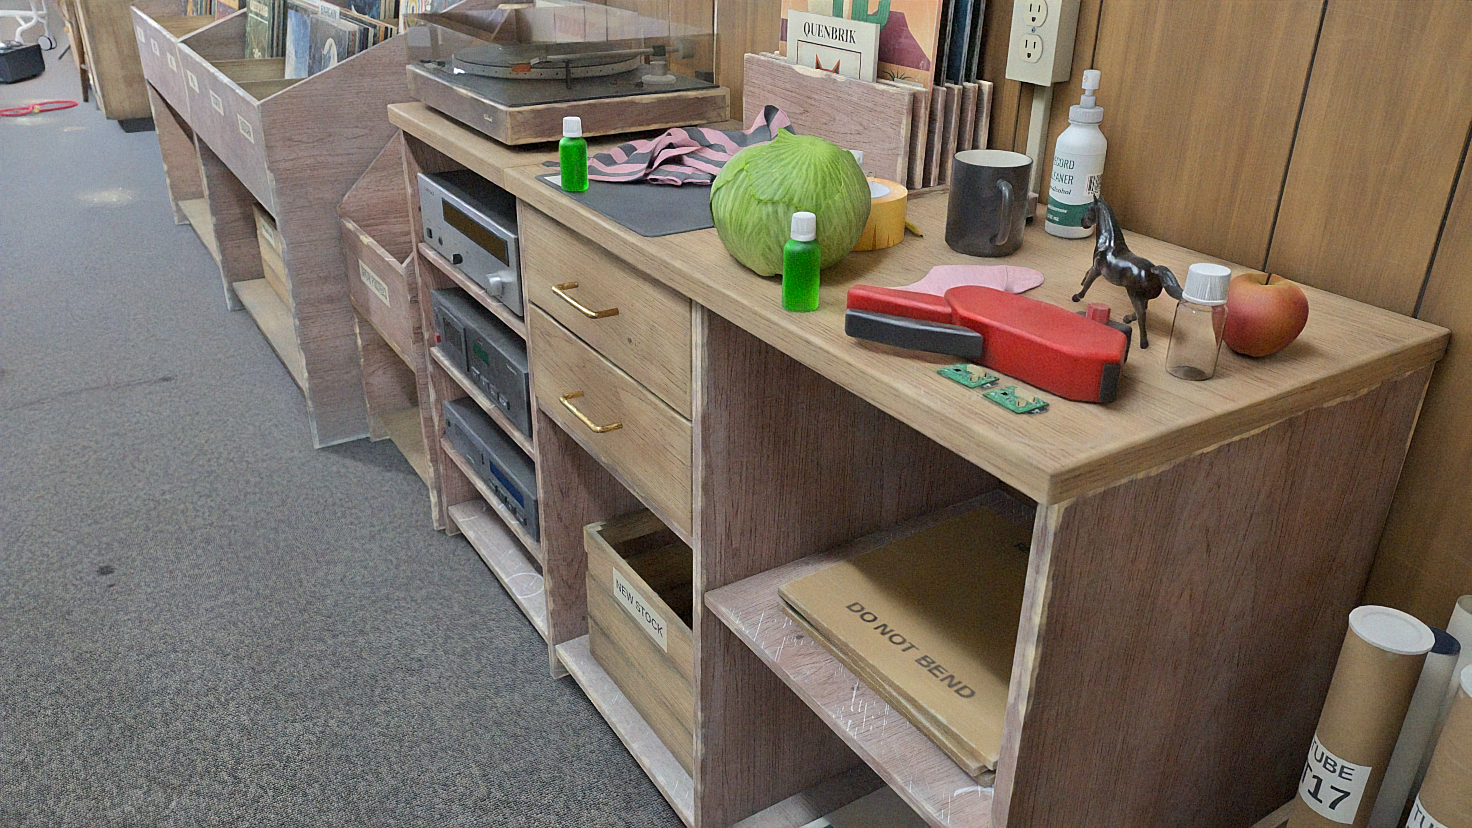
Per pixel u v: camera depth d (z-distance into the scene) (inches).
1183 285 42.11
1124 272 36.90
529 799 62.51
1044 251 45.78
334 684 71.16
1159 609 34.82
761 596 49.90
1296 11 40.54
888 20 53.06
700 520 48.37
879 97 52.06
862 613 46.68
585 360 55.33
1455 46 36.39
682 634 57.13
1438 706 35.55
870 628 45.75
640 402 50.85
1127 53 47.00
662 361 47.97
